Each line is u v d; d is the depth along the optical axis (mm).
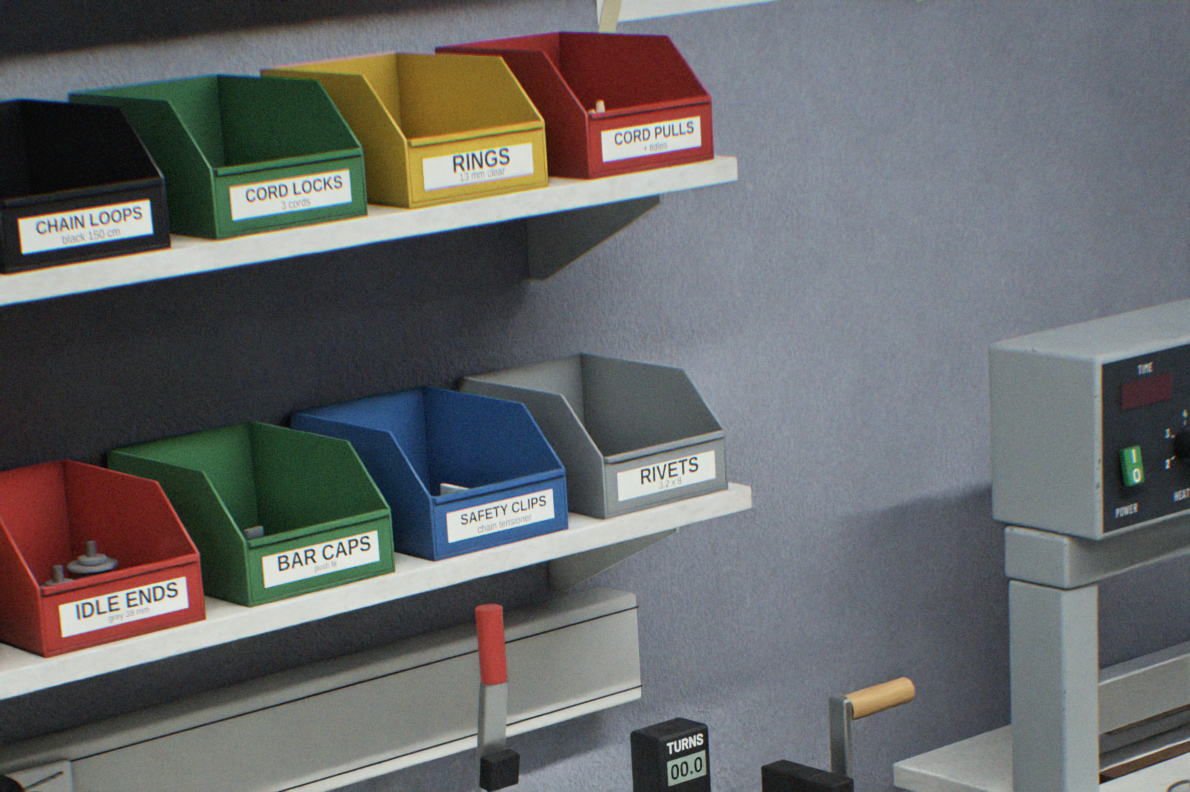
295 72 2581
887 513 3215
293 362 2712
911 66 3116
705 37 2938
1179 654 3159
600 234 2770
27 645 2391
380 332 2765
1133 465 2943
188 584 2440
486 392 2787
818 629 3183
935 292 3198
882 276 3146
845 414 3149
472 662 2837
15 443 2553
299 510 2648
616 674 2951
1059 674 3019
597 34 2773
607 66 2773
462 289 2813
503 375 2841
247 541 2471
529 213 2577
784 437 3101
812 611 3172
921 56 3122
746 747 3149
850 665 3222
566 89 2613
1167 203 3400
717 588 3082
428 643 2821
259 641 2745
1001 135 3216
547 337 2886
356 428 2634
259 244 2416
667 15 2902
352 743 2768
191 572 2440
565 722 2989
